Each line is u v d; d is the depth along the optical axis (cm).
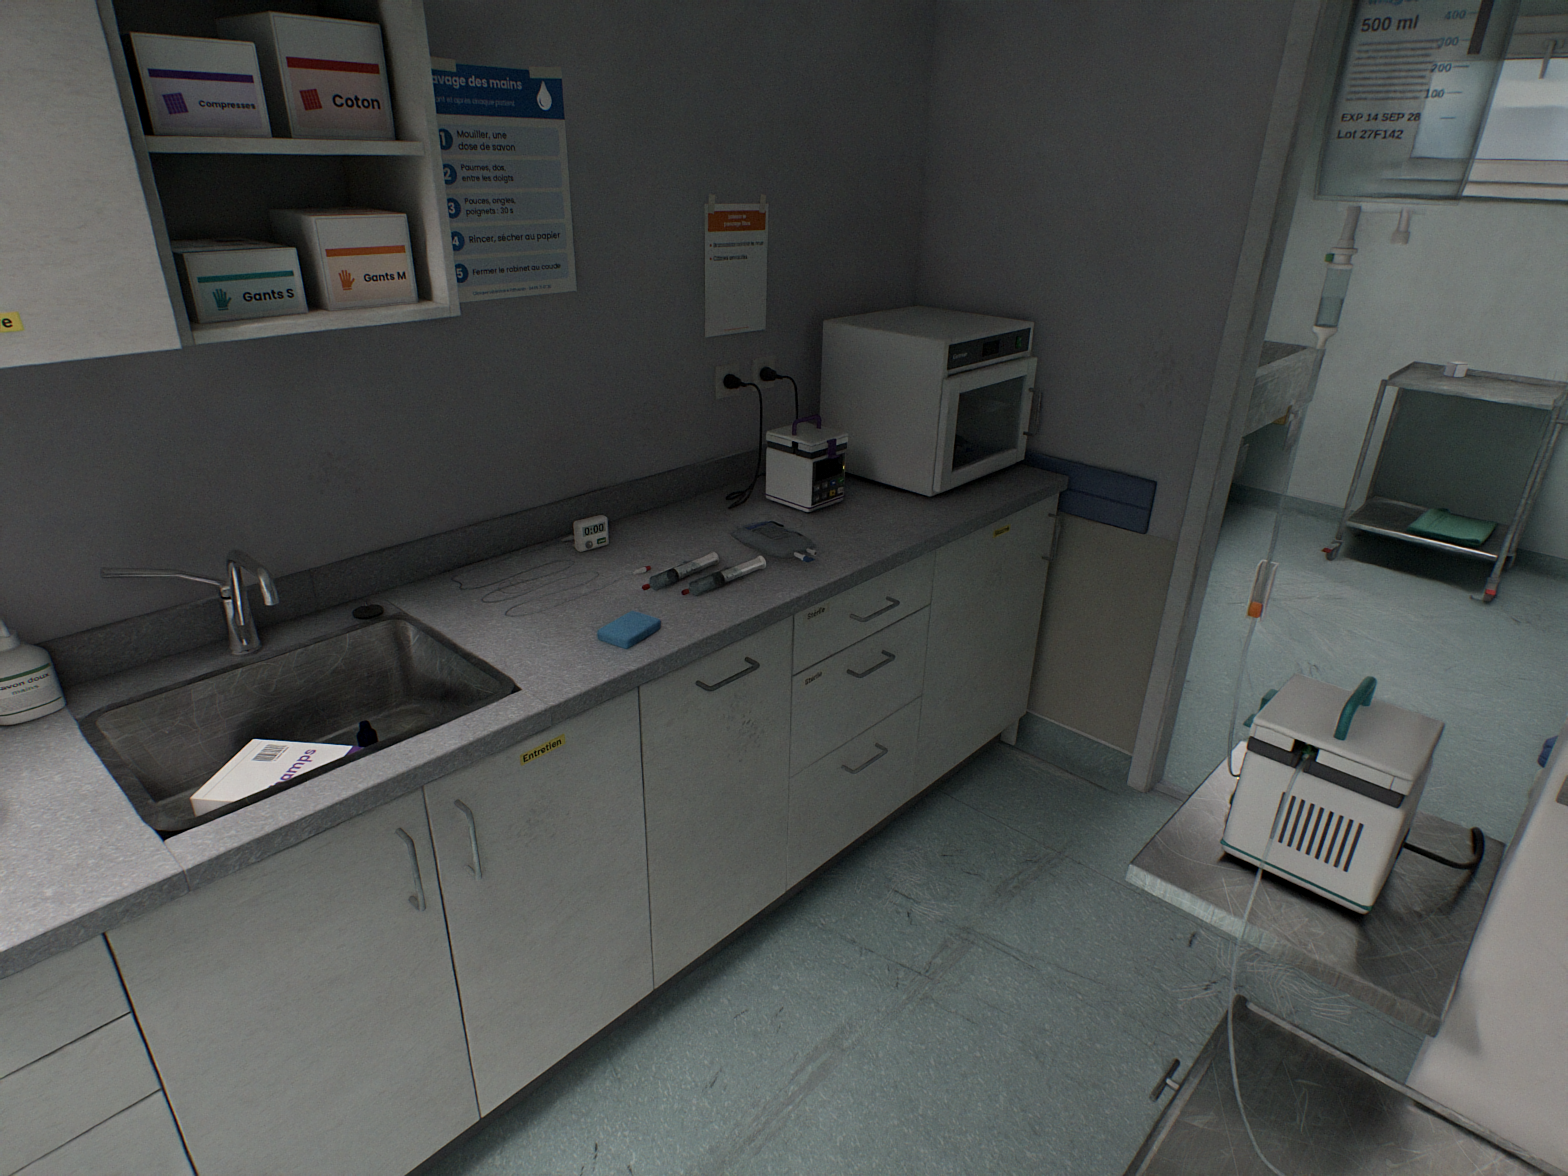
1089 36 228.8
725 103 212.0
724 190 219.3
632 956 187.3
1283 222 216.5
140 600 156.2
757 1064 194.7
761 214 229.6
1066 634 283.8
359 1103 147.8
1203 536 246.4
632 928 184.6
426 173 140.2
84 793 126.6
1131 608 266.7
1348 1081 95.9
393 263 143.1
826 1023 204.2
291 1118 139.3
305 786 129.1
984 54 247.7
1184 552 250.1
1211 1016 208.2
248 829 120.8
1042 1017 207.0
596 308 203.6
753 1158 176.6
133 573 146.1
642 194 203.3
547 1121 182.3
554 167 186.4
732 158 218.2
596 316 204.3
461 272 179.1
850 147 245.3
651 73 195.9
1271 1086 95.2
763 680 191.1
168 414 150.9
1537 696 337.6
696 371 230.1
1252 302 220.9
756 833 206.2
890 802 247.9
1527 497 391.6
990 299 267.7
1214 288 226.8
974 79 251.6
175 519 156.3
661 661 164.4
